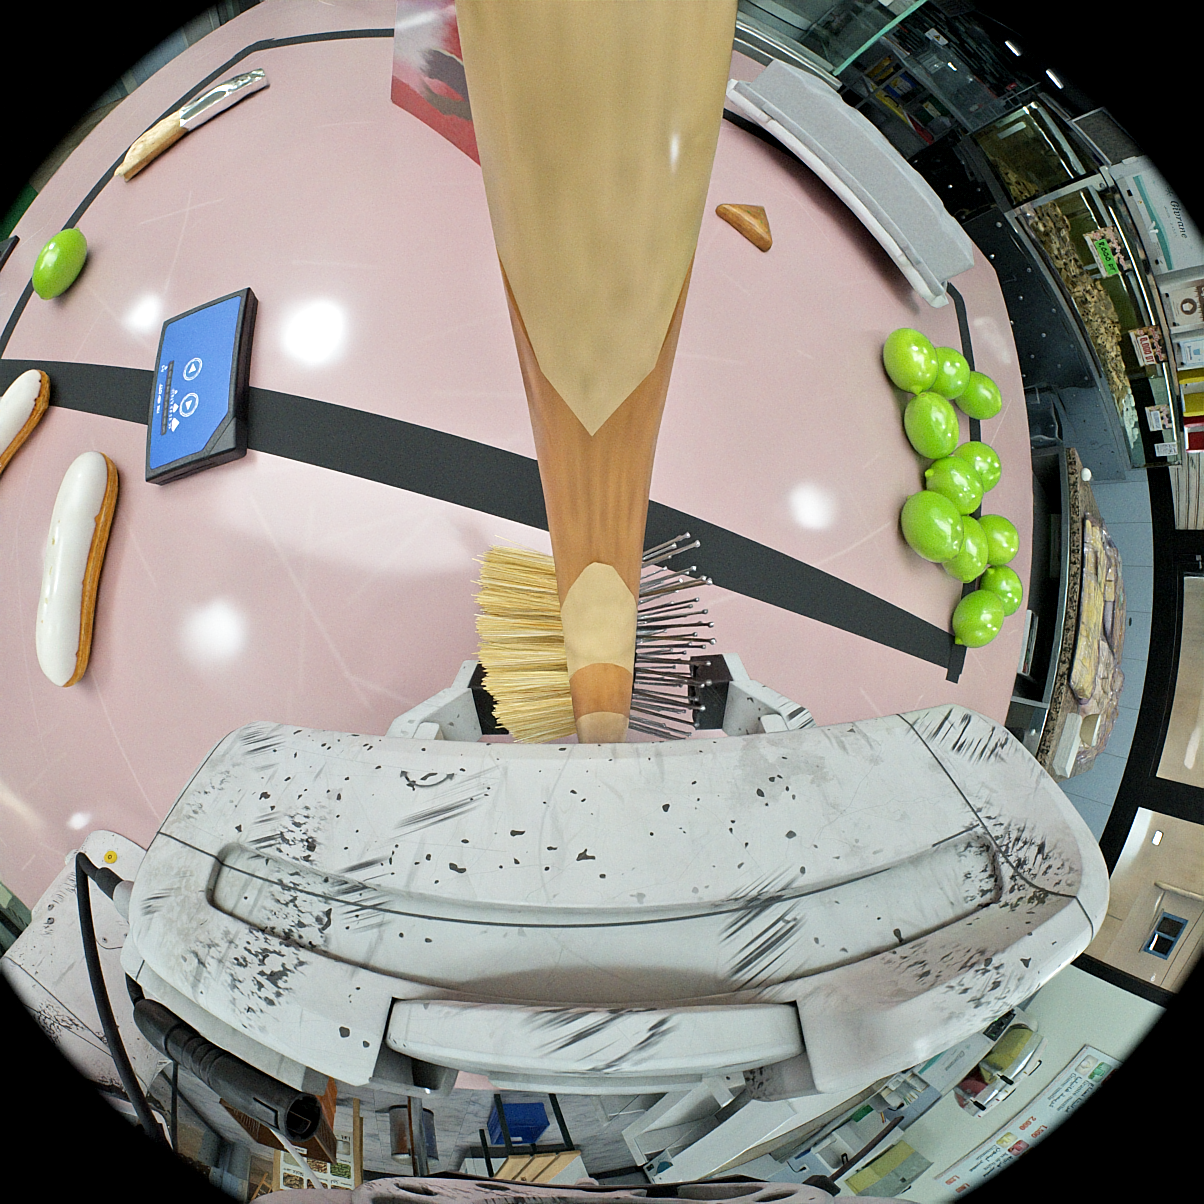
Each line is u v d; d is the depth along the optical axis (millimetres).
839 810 64
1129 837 2095
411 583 198
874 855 54
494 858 61
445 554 202
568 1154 777
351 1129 857
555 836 66
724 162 240
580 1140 1305
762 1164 1032
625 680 85
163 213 113
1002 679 383
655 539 232
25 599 108
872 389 283
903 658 303
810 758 77
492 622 93
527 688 99
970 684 350
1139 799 723
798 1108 631
